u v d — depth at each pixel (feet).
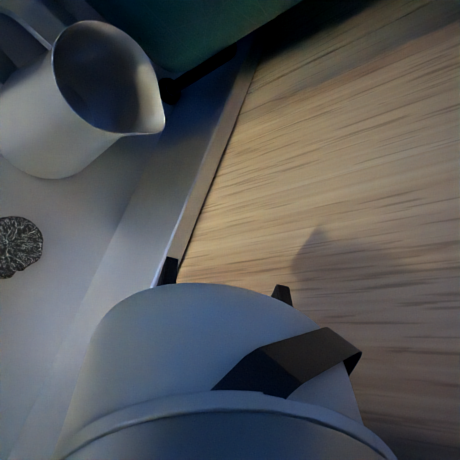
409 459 0.523
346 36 1.099
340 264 0.743
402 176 0.750
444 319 0.580
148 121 1.066
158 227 1.127
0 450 1.040
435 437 0.517
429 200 0.689
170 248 1.050
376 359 0.614
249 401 0.279
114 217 1.308
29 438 1.021
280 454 0.252
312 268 0.781
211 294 0.425
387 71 0.921
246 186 1.056
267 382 0.292
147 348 0.368
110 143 1.073
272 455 0.251
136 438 0.266
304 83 1.119
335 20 1.177
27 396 1.092
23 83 1.004
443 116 0.757
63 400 1.006
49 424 0.994
